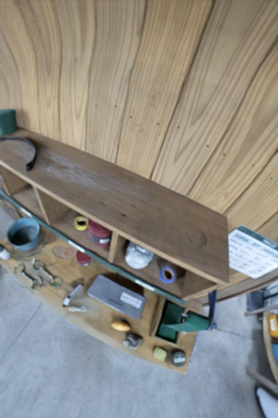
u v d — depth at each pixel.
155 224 0.347
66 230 0.506
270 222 0.381
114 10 0.206
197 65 0.233
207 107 0.286
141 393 0.903
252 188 0.351
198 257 0.308
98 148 0.483
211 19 0.173
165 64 0.255
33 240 0.849
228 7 0.163
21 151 0.430
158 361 0.615
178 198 0.443
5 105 0.517
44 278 0.796
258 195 0.354
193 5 0.171
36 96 0.430
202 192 0.429
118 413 0.810
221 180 0.380
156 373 1.039
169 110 0.324
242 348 1.284
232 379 1.065
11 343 0.919
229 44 0.182
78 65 0.314
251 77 0.201
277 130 0.240
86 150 0.510
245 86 0.219
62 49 0.287
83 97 0.381
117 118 0.390
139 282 0.452
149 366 1.083
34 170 0.378
